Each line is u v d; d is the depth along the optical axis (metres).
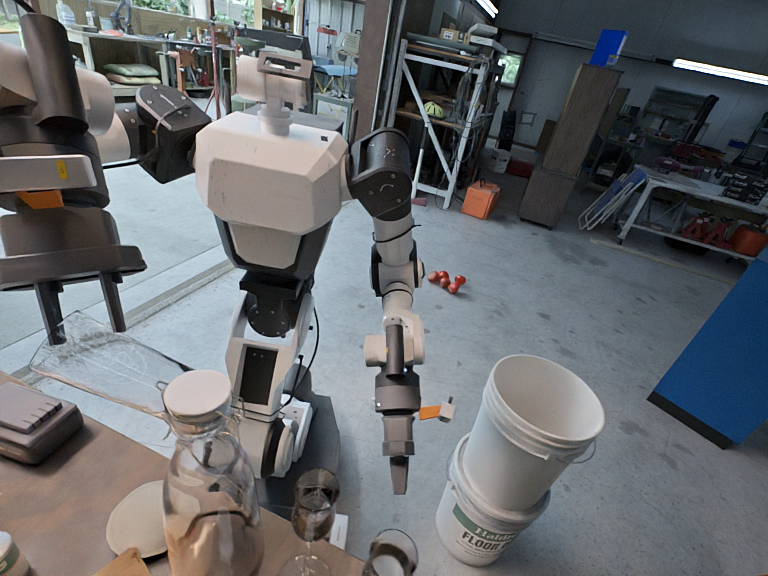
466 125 3.951
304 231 0.748
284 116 0.696
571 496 1.643
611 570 1.418
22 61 0.360
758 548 1.603
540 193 4.340
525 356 1.178
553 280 3.401
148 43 6.128
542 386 1.217
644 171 4.525
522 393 1.251
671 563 1.482
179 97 0.729
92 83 0.409
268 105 0.683
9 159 0.294
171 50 6.252
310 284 1.073
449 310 2.683
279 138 0.695
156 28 6.445
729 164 6.053
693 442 2.048
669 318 3.203
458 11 5.483
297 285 0.891
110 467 0.517
